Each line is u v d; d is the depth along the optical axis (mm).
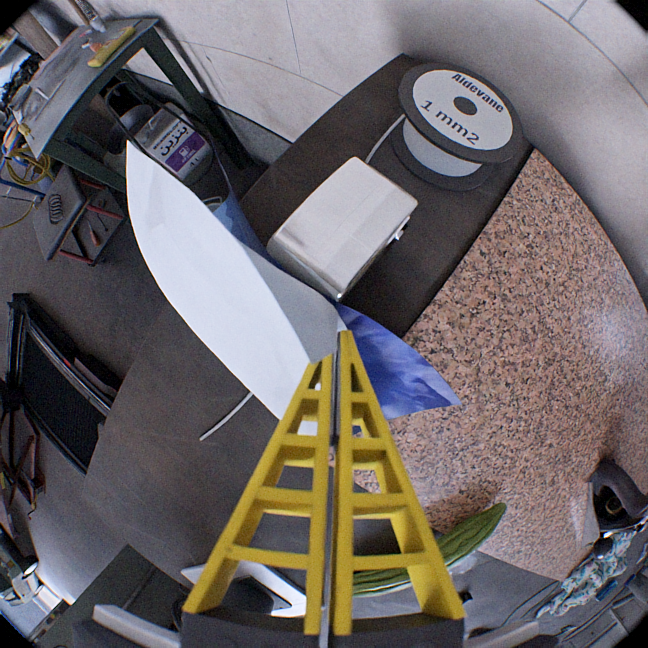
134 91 751
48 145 301
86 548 1292
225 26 273
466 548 176
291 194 208
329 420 76
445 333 203
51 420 1040
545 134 177
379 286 209
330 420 77
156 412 225
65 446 1037
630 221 156
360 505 57
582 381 197
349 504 57
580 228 189
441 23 137
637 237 159
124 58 296
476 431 206
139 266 1106
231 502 226
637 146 91
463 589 221
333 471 218
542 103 148
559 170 200
